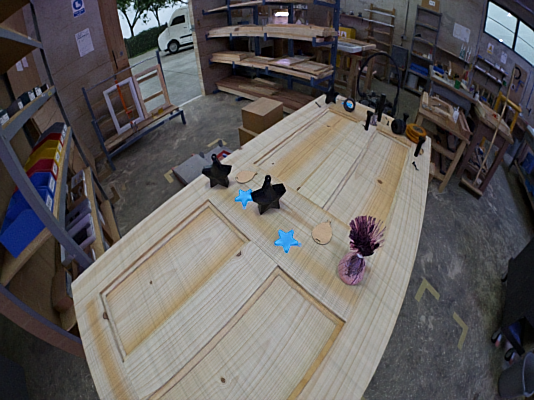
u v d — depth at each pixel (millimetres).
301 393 259
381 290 369
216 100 3248
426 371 668
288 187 600
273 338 346
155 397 249
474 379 476
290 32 1912
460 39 2273
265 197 498
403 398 614
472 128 2104
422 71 3247
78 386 607
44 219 368
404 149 746
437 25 2548
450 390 521
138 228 518
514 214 1184
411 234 452
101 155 2328
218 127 2564
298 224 509
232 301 386
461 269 1021
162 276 438
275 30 2022
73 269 667
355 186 610
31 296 389
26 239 344
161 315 373
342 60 3397
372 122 859
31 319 335
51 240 765
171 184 1865
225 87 3257
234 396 271
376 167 669
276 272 435
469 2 1643
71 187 1096
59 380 571
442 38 2613
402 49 3259
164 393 258
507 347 450
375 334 310
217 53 3053
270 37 2159
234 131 2460
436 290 983
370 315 338
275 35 2060
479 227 1220
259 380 292
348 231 483
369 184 613
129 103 2590
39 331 367
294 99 2607
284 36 1988
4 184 415
